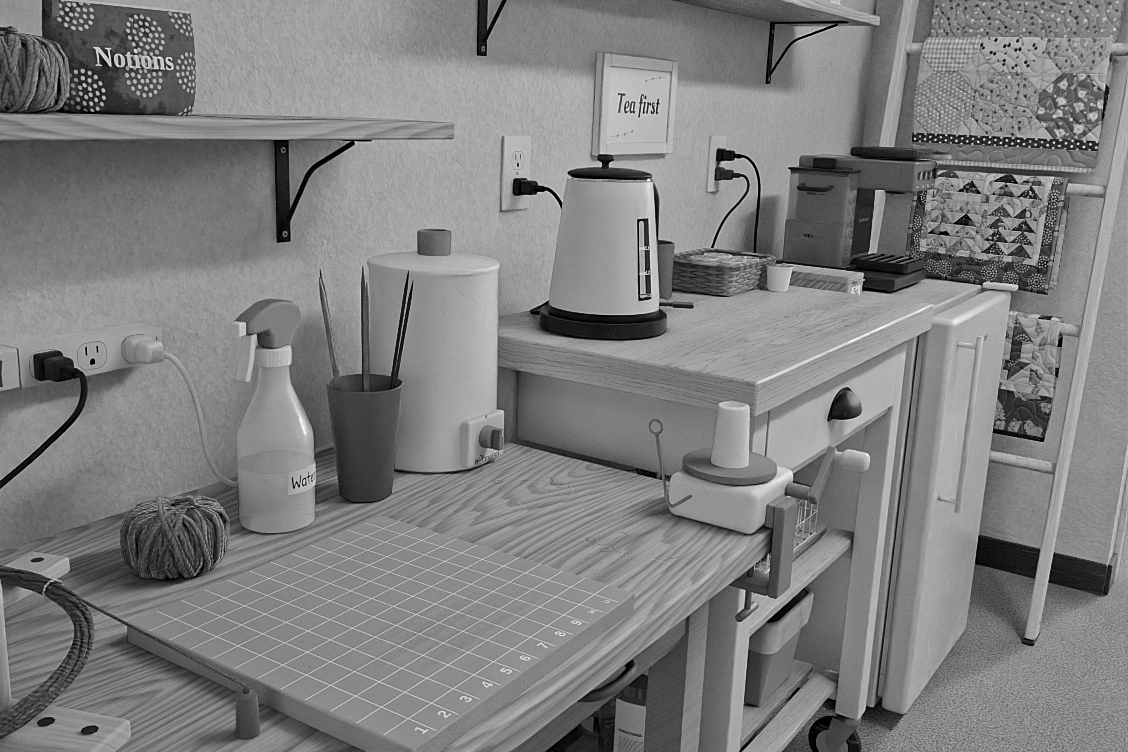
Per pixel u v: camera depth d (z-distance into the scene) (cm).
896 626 211.4
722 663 142.0
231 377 128.9
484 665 82.4
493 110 161.8
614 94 186.3
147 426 120.2
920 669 218.0
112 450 117.0
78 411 100.2
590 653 88.6
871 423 185.5
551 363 142.4
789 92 251.2
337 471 120.0
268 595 92.6
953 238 268.7
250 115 119.1
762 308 174.6
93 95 98.4
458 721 75.5
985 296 224.0
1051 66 255.8
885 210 297.4
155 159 115.6
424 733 73.3
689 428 140.1
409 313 125.3
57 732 64.2
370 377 122.9
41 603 93.5
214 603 90.7
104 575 99.3
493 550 103.7
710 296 184.0
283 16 126.7
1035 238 258.1
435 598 93.2
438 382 127.1
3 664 64.7
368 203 143.2
